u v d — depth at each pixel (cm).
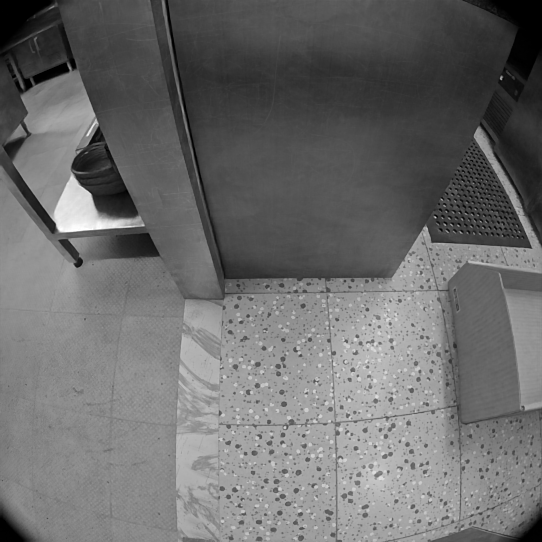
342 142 54.7
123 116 40.1
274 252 88.6
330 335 93.5
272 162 59.6
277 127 51.9
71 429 77.4
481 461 72.2
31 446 72.6
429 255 106.7
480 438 75.9
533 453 70.1
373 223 76.7
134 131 43.0
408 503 68.6
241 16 32.7
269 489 72.7
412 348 91.0
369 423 81.0
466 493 67.7
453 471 71.9
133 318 95.5
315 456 77.1
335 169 61.0
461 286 91.1
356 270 97.9
